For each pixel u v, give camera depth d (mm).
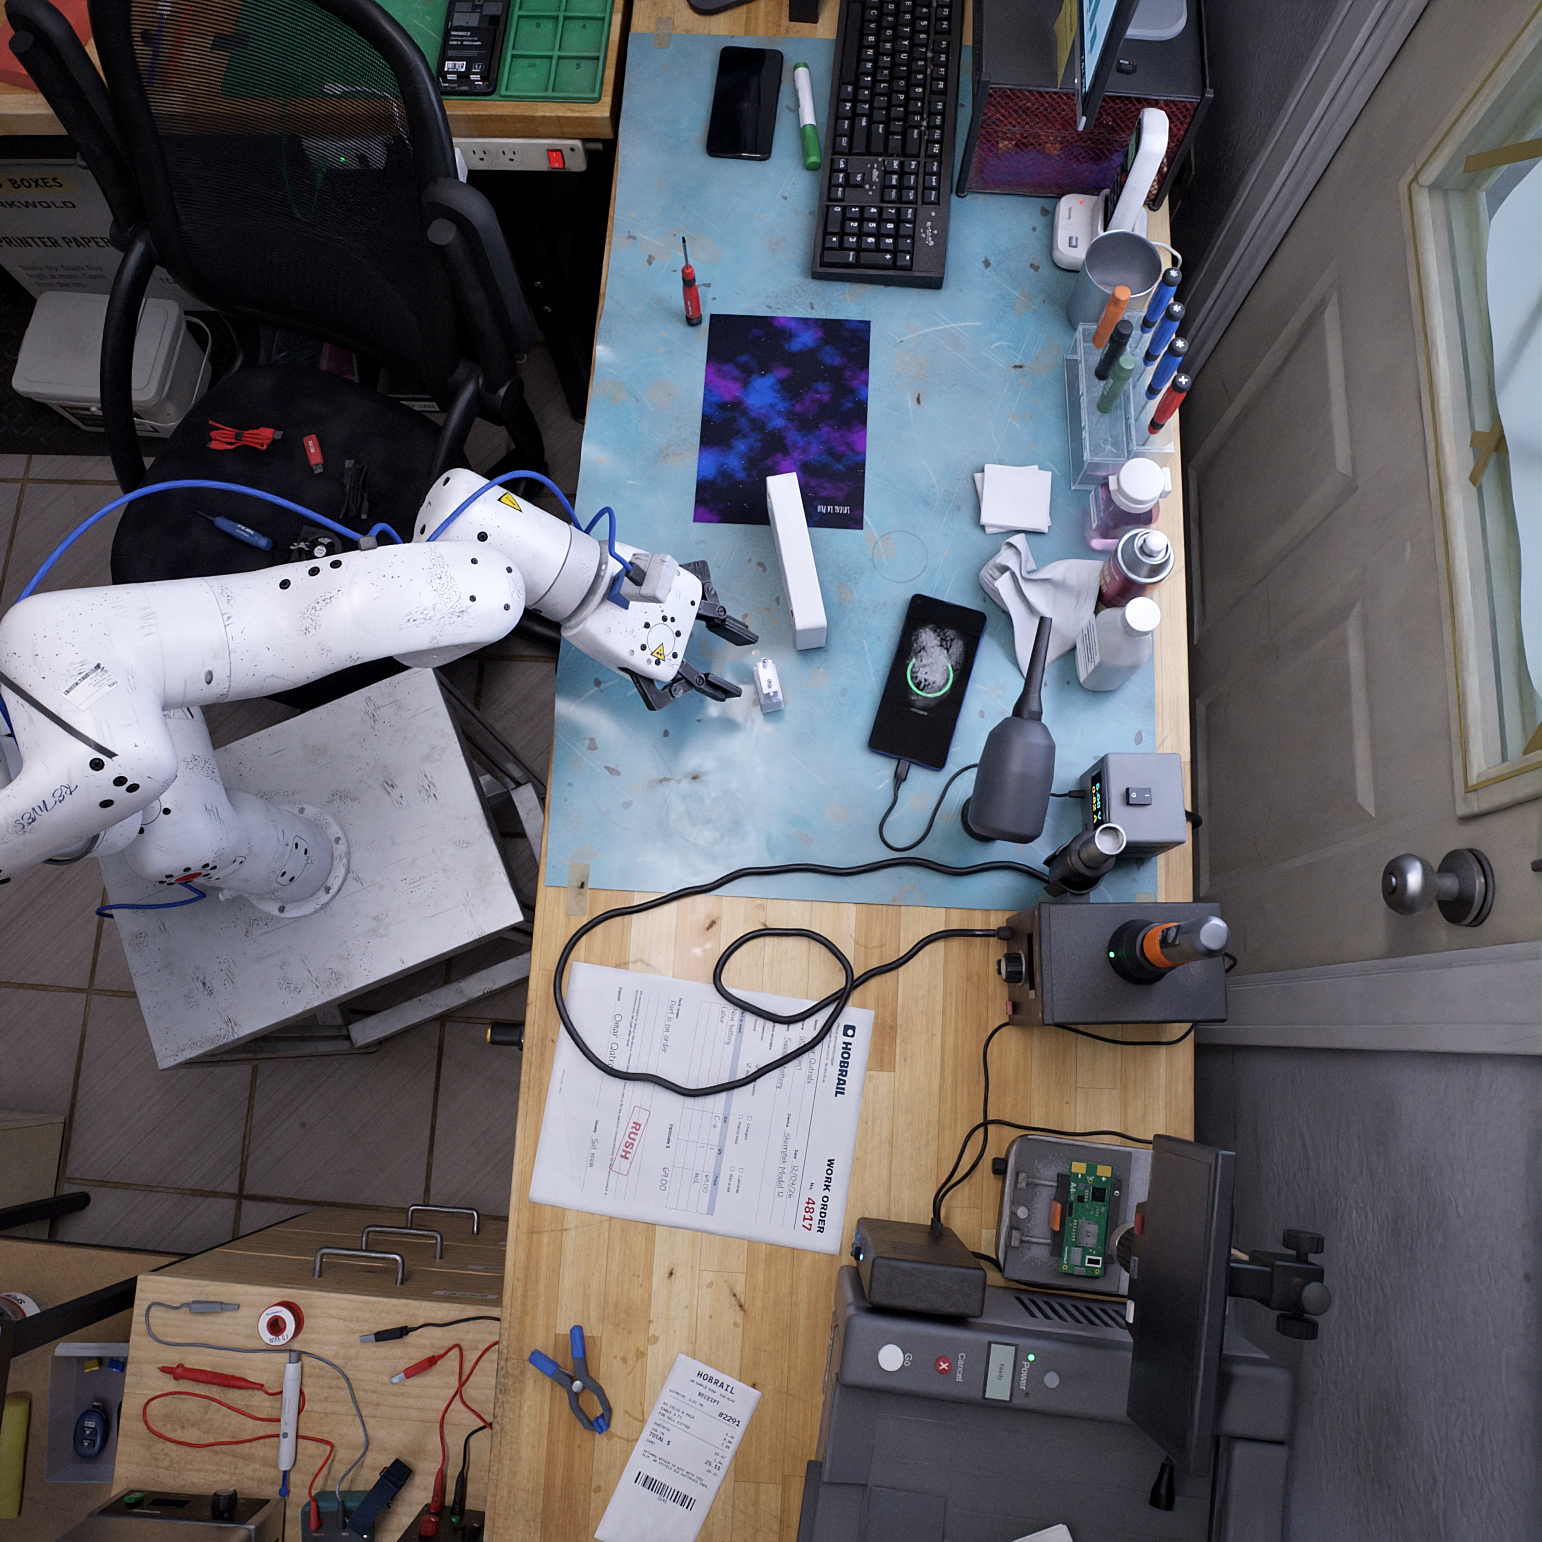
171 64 1168
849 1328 810
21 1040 1831
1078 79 978
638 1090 1029
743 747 1092
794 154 1233
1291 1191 1181
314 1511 1103
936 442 1157
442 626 781
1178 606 1121
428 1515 1086
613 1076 1026
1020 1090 1026
